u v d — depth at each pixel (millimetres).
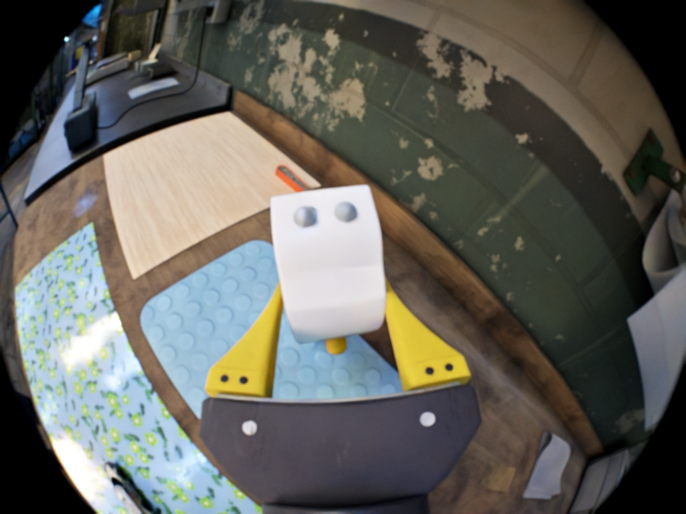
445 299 397
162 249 277
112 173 306
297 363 259
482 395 307
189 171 373
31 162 734
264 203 386
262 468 60
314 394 244
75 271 195
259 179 415
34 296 129
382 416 79
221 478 154
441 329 357
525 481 212
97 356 164
